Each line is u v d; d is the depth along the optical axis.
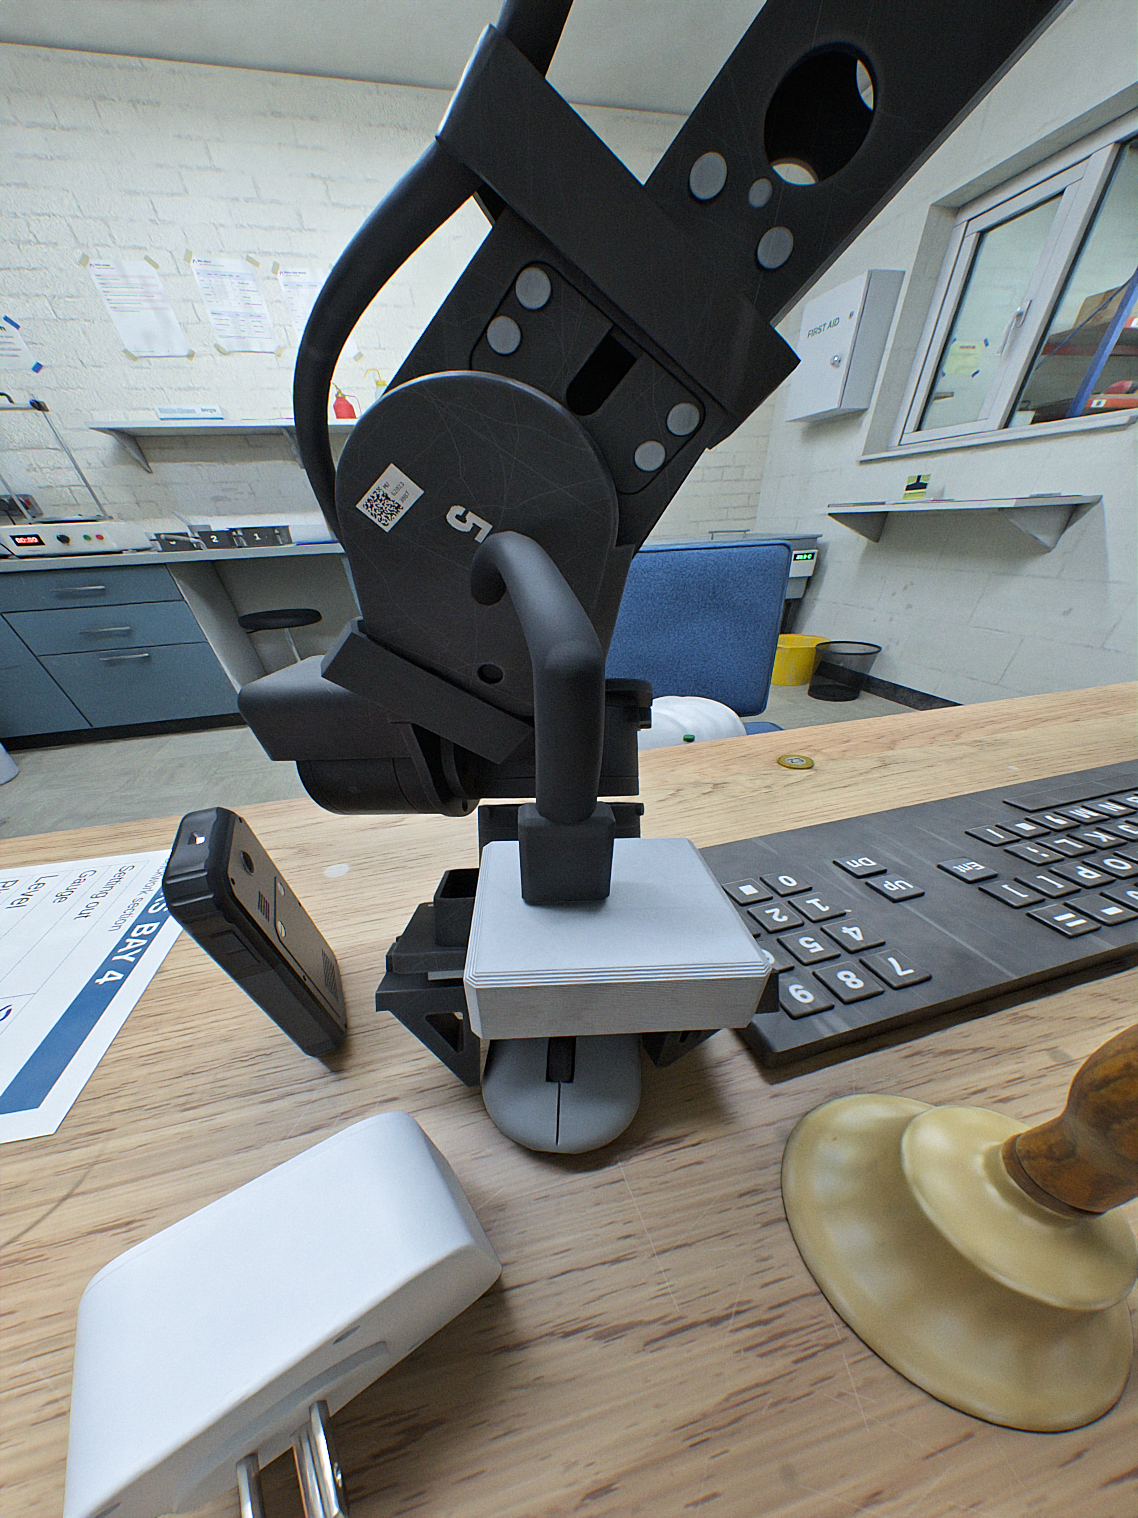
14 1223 0.162
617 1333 0.134
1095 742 0.439
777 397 2.511
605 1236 0.152
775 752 0.449
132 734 2.319
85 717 2.174
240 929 0.148
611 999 0.061
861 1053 0.200
